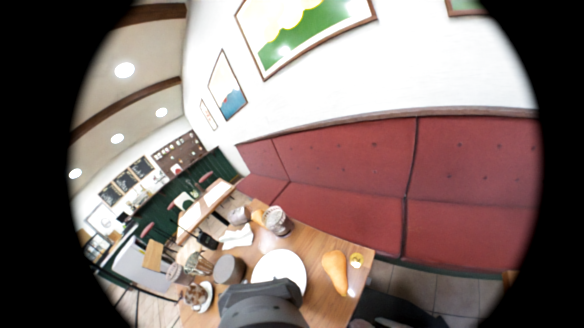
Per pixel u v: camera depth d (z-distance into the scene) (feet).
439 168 1.300
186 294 0.641
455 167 1.119
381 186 2.150
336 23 1.053
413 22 0.619
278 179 4.446
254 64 2.151
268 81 2.315
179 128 9.842
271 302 0.215
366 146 1.908
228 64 2.401
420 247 1.178
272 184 4.299
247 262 1.139
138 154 6.367
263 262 1.066
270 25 1.389
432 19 0.468
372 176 2.157
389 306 1.099
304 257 1.044
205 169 7.348
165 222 4.826
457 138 0.959
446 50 0.603
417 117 1.246
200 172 7.053
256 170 5.358
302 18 1.154
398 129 1.450
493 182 0.719
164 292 2.008
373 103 1.610
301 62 1.719
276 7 1.111
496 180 0.675
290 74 1.976
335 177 2.754
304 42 1.436
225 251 1.346
